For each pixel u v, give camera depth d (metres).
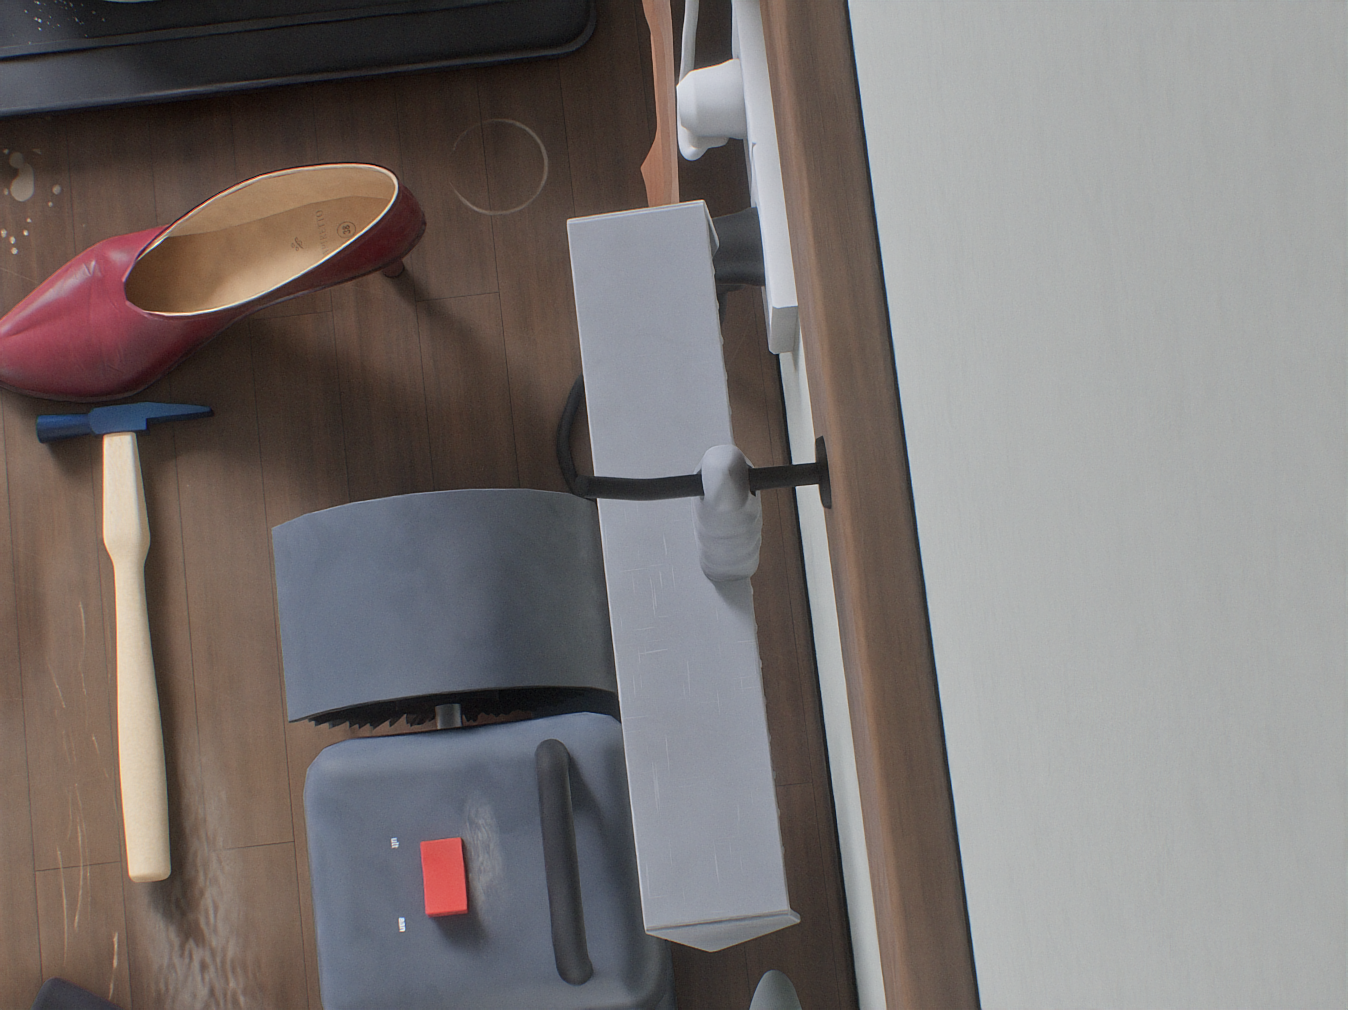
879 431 0.793
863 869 1.225
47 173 1.461
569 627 1.262
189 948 1.384
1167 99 0.370
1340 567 0.305
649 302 0.958
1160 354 0.395
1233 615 0.365
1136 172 0.398
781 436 1.429
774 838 0.920
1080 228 0.452
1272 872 0.359
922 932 0.766
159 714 1.397
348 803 1.219
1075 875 0.545
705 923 0.920
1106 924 0.511
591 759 1.221
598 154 1.458
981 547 0.640
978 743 0.694
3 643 1.414
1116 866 0.491
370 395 1.436
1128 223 0.408
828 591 1.249
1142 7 0.379
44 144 1.464
